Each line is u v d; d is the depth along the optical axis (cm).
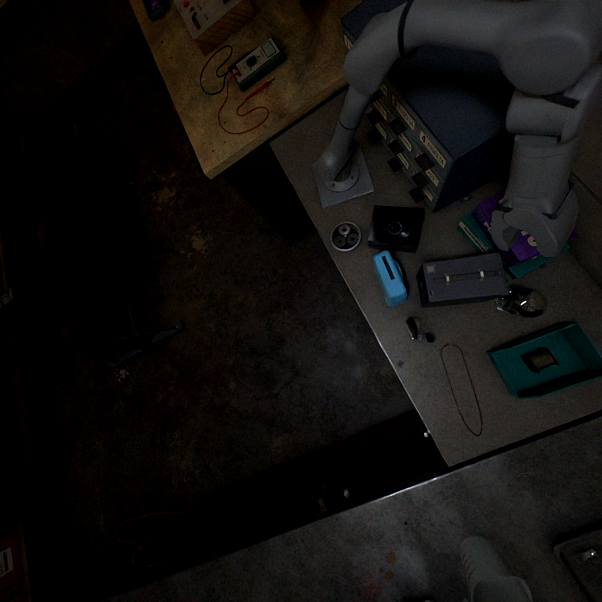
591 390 59.9
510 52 27.3
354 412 152.9
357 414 152.2
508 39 27.1
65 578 190.9
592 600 54.2
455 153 53.4
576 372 60.5
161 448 185.6
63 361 227.4
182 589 79.5
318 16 95.6
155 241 219.5
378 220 74.3
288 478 127.1
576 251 63.6
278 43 99.0
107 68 279.7
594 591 54.4
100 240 239.0
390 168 82.4
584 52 23.9
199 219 209.8
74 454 207.2
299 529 72.8
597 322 61.6
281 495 111.1
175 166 227.0
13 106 286.4
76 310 233.1
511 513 60.4
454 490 64.2
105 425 203.1
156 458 185.5
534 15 25.6
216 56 107.5
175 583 80.4
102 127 265.5
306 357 166.4
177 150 229.5
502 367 65.2
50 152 204.4
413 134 65.6
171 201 221.7
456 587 61.1
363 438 131.8
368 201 82.7
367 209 82.3
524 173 37.0
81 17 252.3
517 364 64.4
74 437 210.0
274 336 174.9
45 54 263.2
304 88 92.1
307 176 90.5
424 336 69.7
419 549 64.3
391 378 150.1
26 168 186.4
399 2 63.0
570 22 23.5
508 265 61.9
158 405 192.2
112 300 222.5
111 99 268.8
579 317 62.7
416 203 78.3
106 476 195.1
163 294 207.8
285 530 74.8
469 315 69.4
